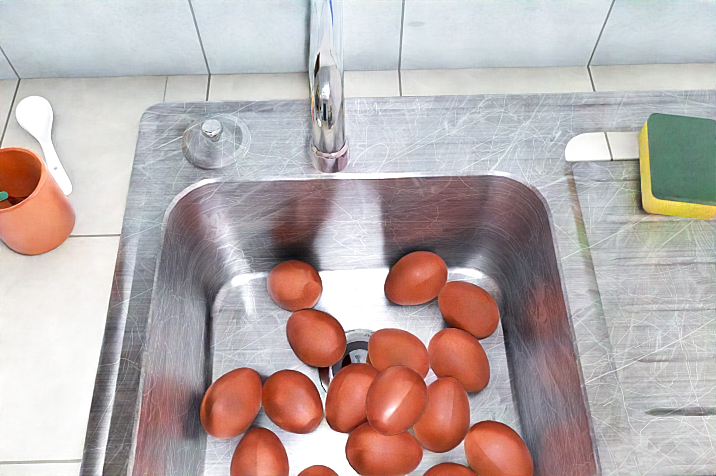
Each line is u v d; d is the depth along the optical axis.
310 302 0.761
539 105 0.726
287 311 0.806
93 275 0.632
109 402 0.569
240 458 0.668
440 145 0.701
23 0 0.662
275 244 0.782
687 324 0.608
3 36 0.701
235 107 0.726
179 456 0.659
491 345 0.783
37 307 0.617
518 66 0.756
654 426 0.563
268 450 0.671
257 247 0.786
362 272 0.830
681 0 0.681
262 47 0.723
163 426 0.621
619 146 0.702
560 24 0.705
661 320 0.610
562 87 0.743
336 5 0.414
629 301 0.619
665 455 0.551
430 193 0.709
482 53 0.738
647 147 0.672
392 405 0.652
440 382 0.701
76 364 0.589
